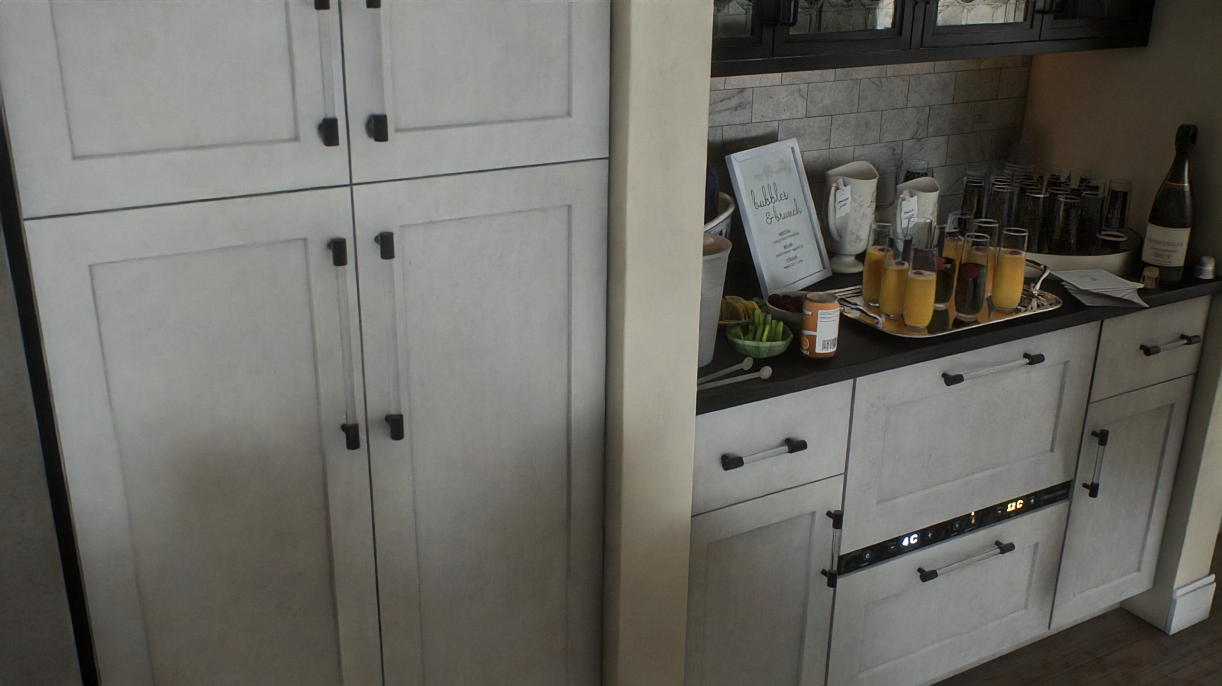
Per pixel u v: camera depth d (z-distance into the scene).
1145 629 2.937
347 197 1.550
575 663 2.019
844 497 2.239
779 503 2.151
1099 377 2.530
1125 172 2.803
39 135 1.341
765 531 2.166
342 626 1.757
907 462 2.308
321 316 1.584
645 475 1.901
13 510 1.313
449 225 1.645
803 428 2.121
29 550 1.336
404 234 1.615
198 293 1.497
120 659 1.594
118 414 1.494
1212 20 2.554
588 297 1.794
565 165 1.701
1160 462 2.769
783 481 2.138
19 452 1.297
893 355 2.146
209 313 1.513
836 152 2.748
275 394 1.593
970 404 2.350
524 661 1.969
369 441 1.681
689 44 1.685
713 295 2.020
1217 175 2.603
